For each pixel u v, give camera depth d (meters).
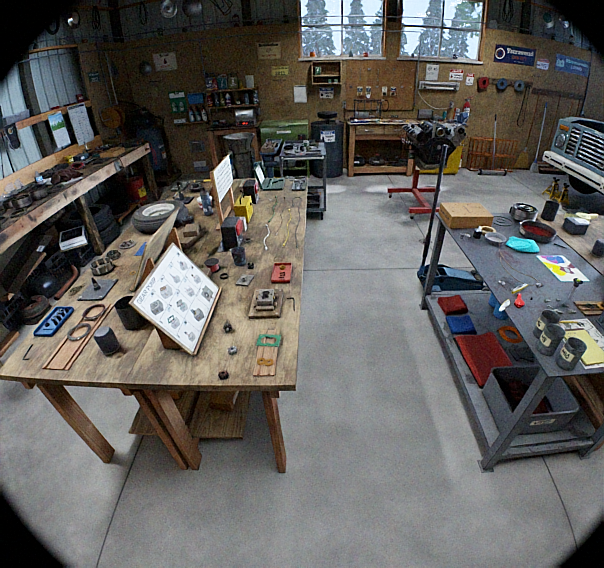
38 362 1.246
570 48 4.728
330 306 2.845
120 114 4.670
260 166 2.951
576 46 4.682
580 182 4.706
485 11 4.593
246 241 2.022
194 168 6.194
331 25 4.893
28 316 2.677
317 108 5.600
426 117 5.554
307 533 1.461
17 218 2.457
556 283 1.593
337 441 1.850
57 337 1.369
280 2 4.724
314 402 2.068
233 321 1.435
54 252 3.410
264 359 1.229
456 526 1.445
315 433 1.895
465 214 2.097
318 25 4.896
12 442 1.787
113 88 4.753
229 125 5.358
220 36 4.910
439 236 2.363
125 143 4.372
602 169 3.775
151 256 1.689
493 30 4.734
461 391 2.091
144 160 4.745
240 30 4.863
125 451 1.800
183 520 1.504
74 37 3.696
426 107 5.544
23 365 1.230
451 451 1.765
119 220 4.283
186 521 1.501
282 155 3.935
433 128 3.609
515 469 1.646
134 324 1.393
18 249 2.901
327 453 1.793
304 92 5.441
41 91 3.467
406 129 3.886
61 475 1.652
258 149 5.996
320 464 1.743
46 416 1.969
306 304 2.877
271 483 1.664
